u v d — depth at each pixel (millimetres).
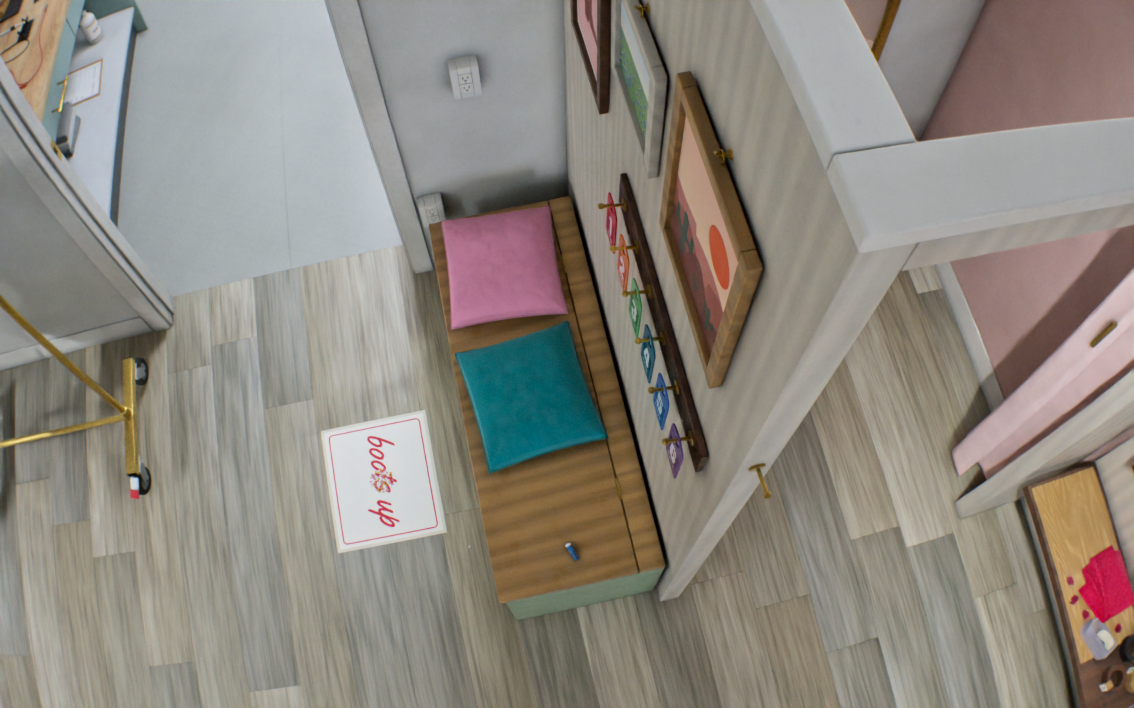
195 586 2751
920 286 3210
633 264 1977
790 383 1054
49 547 2777
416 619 2732
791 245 941
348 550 2816
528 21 2212
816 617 2740
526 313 2596
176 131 3485
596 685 2657
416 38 2171
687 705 2632
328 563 2797
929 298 3191
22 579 2720
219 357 3079
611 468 2472
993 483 2586
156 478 2896
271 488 2893
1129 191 745
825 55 793
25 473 2883
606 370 2586
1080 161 754
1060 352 2085
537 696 2642
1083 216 804
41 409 2986
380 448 2954
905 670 2664
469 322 2584
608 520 2414
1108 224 838
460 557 2814
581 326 2640
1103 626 2125
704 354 1380
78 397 3009
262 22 3725
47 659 2608
